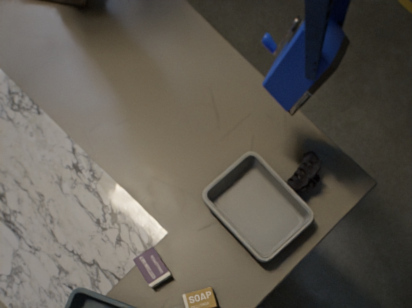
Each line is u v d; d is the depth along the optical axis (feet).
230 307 1.890
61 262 1.904
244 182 1.923
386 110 4.865
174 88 1.973
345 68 4.906
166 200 1.930
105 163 1.944
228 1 4.970
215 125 1.959
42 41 1.990
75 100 1.968
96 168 1.940
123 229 1.916
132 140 1.953
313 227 1.919
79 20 1.998
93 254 1.907
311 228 1.919
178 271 1.903
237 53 1.986
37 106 1.963
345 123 4.854
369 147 4.830
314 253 4.731
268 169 1.823
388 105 4.870
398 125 4.851
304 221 1.890
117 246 1.910
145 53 1.986
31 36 1.992
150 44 1.990
